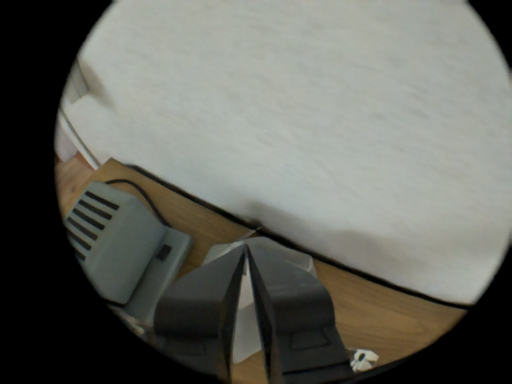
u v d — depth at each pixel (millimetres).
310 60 132
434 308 303
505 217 152
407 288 341
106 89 258
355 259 327
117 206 208
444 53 99
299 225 314
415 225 208
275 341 56
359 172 186
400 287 349
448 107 117
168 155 321
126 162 451
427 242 221
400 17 96
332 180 208
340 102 145
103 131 378
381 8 97
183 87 196
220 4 125
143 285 253
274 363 57
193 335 51
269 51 138
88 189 216
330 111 153
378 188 191
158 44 168
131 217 217
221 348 55
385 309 301
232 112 194
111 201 212
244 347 243
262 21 125
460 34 89
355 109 144
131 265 230
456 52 96
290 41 128
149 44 172
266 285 70
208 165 290
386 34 105
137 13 151
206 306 55
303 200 257
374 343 267
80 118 394
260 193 289
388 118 139
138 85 222
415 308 303
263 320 86
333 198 230
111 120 323
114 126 335
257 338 252
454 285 273
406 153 152
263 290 73
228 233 355
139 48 180
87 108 336
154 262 276
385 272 322
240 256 103
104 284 184
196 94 196
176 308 53
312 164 203
